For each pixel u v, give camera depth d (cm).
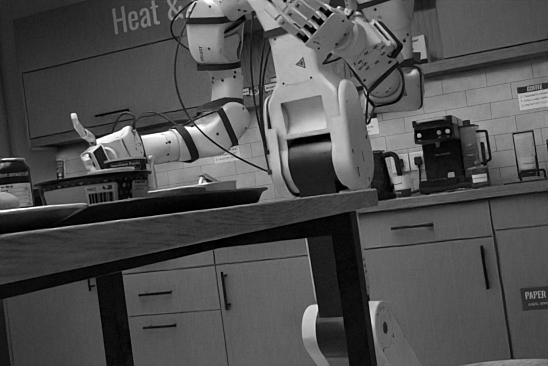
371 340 133.2
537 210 286.7
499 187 289.3
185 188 102.9
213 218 77.3
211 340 338.7
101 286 151.3
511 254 290.4
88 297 362.7
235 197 100.2
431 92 357.1
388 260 308.2
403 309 306.3
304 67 180.6
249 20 366.5
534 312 287.7
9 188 118.5
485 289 294.2
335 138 177.8
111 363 150.7
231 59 196.3
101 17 396.2
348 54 141.9
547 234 285.5
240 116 196.4
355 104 183.2
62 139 406.7
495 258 292.6
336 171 179.8
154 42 385.8
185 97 378.7
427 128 320.0
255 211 87.3
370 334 133.2
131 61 389.9
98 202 86.5
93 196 86.3
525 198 288.2
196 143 192.1
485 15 324.4
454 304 298.7
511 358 291.9
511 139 344.1
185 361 343.8
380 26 149.4
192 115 377.4
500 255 291.9
